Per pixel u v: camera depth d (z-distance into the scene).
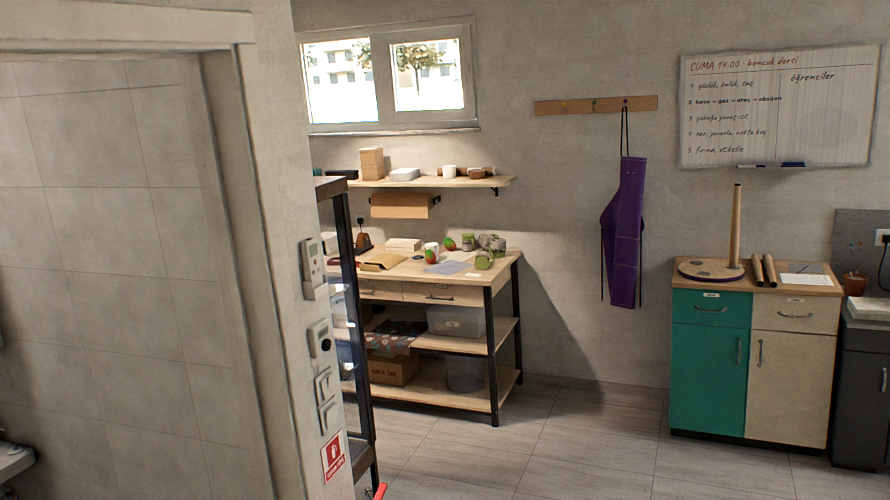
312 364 1.647
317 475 1.666
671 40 3.200
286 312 1.513
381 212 3.956
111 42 1.057
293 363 1.547
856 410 2.877
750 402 3.117
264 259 1.448
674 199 3.412
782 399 3.055
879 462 2.904
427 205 3.823
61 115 1.674
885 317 2.769
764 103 3.113
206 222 1.590
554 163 3.603
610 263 3.626
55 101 1.668
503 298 3.967
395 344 3.677
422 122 3.903
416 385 3.904
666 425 3.483
